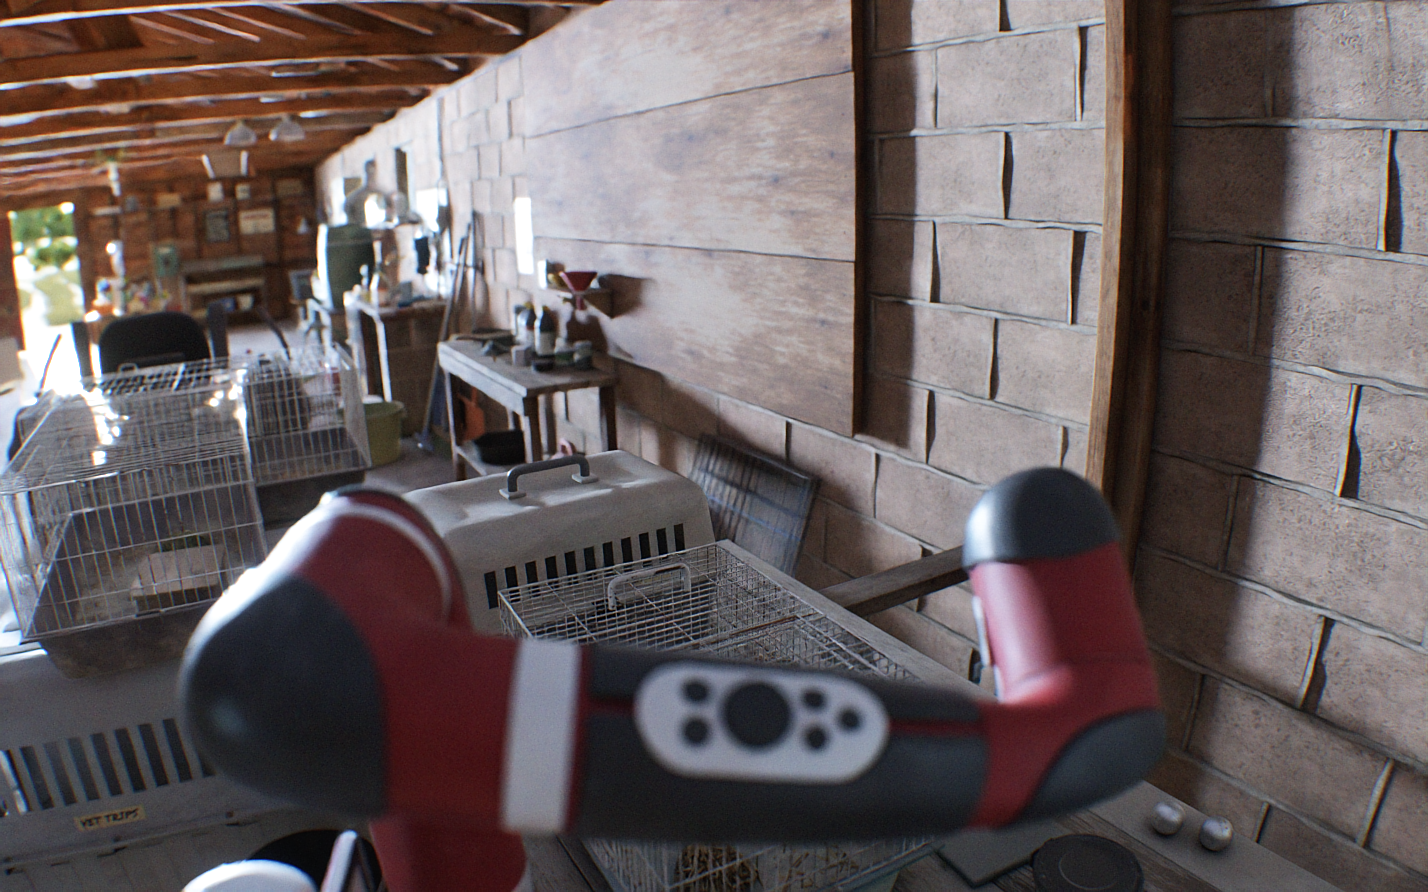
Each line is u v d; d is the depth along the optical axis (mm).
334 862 476
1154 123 1403
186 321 3634
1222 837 891
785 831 366
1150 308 1488
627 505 1362
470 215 5260
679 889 913
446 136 5532
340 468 2807
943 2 1824
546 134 3984
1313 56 1160
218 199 11716
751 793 355
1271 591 1382
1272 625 1394
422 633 370
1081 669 419
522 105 4211
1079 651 426
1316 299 1246
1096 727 391
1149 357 1511
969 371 1979
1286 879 841
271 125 6872
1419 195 1062
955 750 373
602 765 345
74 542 1803
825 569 2601
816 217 2283
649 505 1379
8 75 3123
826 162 2206
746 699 362
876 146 2100
